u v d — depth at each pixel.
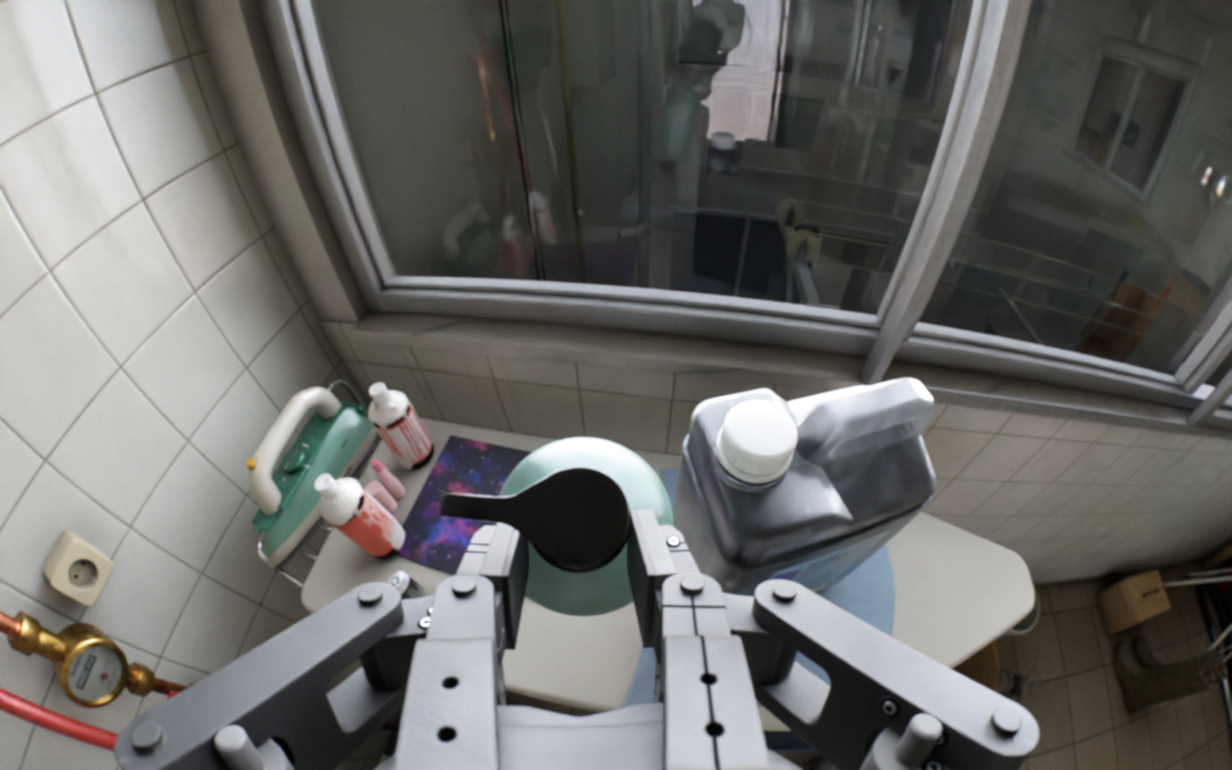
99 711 0.220
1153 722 0.482
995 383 0.516
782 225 0.884
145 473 0.365
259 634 0.538
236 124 0.422
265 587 0.568
